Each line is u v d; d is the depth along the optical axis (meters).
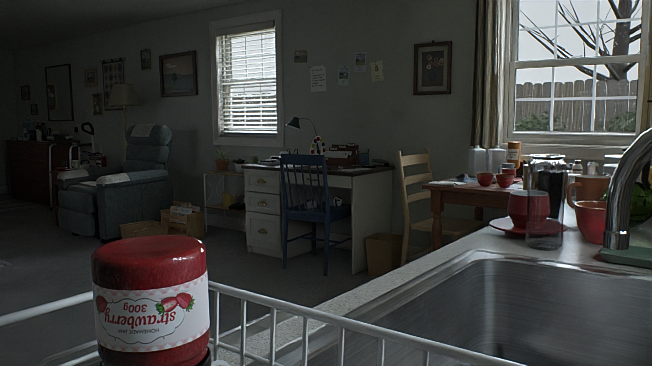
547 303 0.863
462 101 3.823
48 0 4.790
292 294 3.459
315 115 4.657
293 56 4.736
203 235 5.020
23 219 6.092
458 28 3.780
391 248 3.719
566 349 0.848
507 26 3.628
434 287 0.775
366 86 4.305
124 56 6.333
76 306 3.260
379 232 4.120
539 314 0.872
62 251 4.612
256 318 3.053
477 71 3.572
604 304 0.811
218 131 5.435
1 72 8.072
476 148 3.456
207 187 5.652
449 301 0.817
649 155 0.517
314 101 4.647
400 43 4.075
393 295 0.728
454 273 0.833
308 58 4.635
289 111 4.835
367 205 3.955
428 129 4.012
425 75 3.970
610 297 0.805
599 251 0.885
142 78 6.156
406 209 3.459
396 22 4.075
